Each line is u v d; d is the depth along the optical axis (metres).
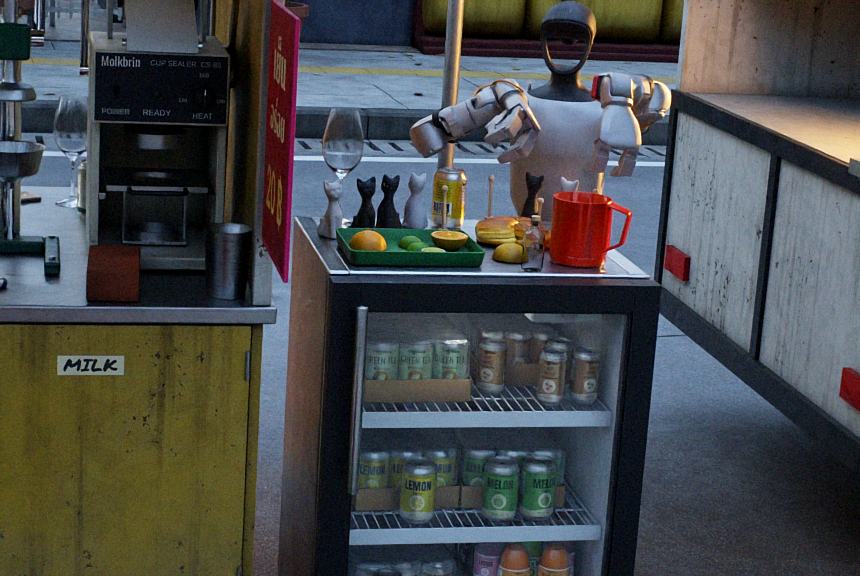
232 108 3.515
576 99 3.741
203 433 3.102
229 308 3.053
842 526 4.581
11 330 2.989
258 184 3.019
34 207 3.721
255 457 3.150
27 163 3.170
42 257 3.309
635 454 3.322
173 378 3.067
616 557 3.367
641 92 3.498
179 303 3.056
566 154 3.733
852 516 4.656
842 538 4.499
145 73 3.158
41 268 3.229
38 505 3.073
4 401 3.016
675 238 5.302
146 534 3.126
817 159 4.307
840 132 4.687
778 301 4.559
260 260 3.052
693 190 5.161
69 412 3.044
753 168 4.729
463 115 3.659
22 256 3.307
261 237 3.033
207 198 3.423
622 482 3.331
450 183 3.556
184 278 3.225
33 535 3.085
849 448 4.106
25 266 3.236
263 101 2.986
